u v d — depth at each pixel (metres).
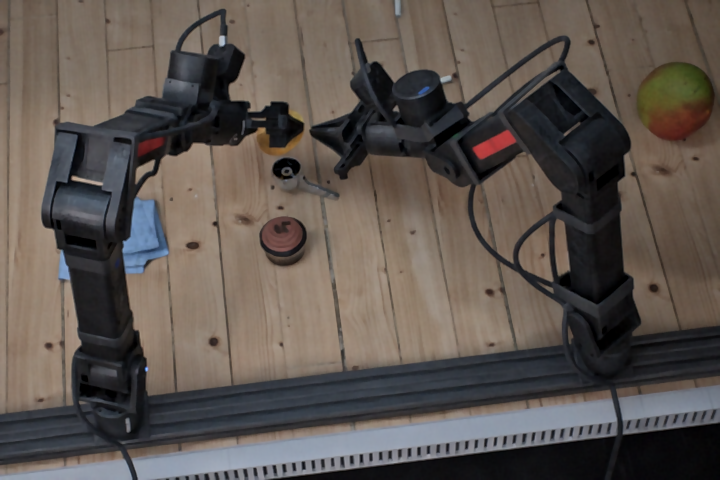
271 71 2.226
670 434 2.475
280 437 1.893
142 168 2.134
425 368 1.907
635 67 2.208
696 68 2.043
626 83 2.192
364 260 2.036
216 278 2.028
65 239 1.606
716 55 2.216
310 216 2.079
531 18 2.268
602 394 1.912
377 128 1.917
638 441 2.470
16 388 1.944
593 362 1.861
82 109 2.198
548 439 1.918
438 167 1.857
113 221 1.574
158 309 2.004
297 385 1.901
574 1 2.284
